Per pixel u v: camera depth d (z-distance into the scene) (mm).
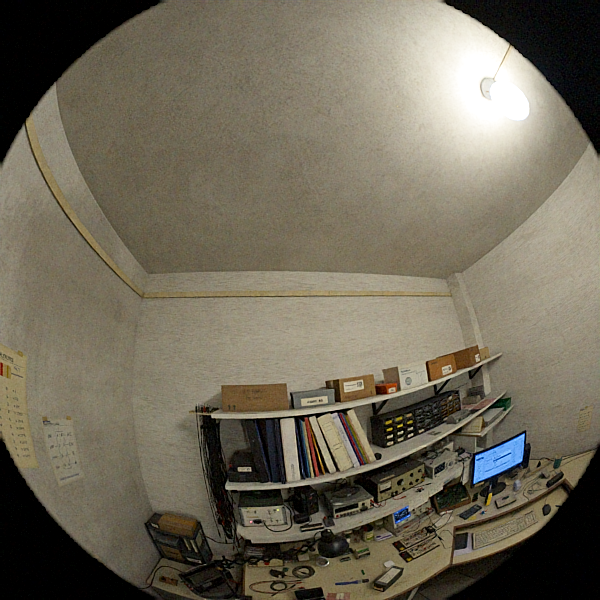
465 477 673
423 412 1007
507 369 1058
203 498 725
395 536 539
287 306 1339
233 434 959
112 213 664
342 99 429
